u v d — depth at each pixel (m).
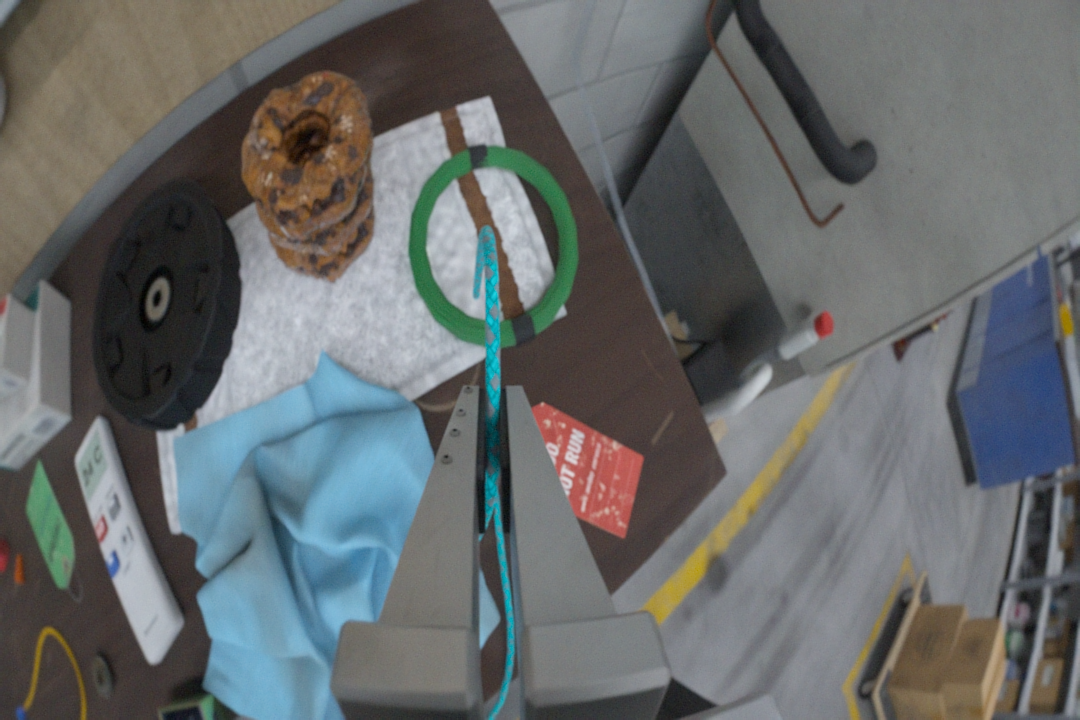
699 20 0.770
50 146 0.126
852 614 1.365
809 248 0.710
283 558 0.232
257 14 0.238
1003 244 0.355
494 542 0.285
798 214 0.706
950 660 0.972
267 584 0.210
